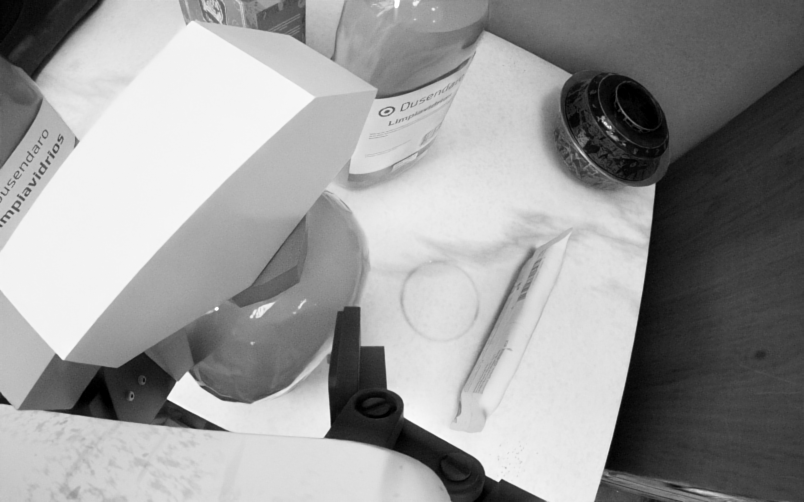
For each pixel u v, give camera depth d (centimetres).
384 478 5.2
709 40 31.9
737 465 23.1
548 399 31.2
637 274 36.4
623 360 33.5
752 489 21.0
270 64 6.0
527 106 39.7
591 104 31.6
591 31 37.2
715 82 35.3
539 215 36.0
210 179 5.2
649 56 36.6
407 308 31.4
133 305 5.1
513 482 28.8
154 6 35.5
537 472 29.3
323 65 7.7
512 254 34.4
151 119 5.3
